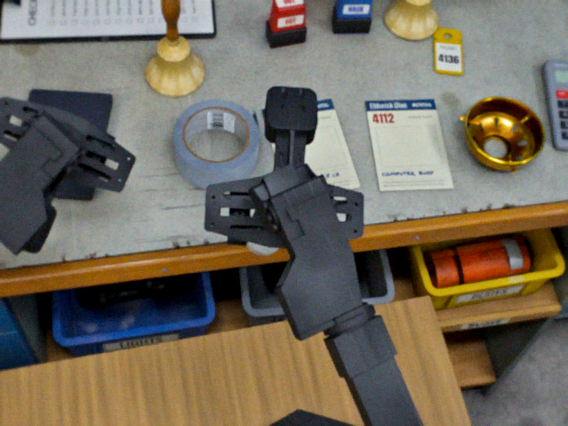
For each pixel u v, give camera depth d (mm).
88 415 1106
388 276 1391
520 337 1695
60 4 1209
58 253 1014
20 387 1117
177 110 1136
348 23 1210
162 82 1140
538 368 1984
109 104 1116
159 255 1024
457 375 1843
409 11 1210
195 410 1121
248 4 1245
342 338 662
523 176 1128
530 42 1252
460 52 1226
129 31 1194
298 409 1123
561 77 1197
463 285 1394
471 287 1393
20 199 755
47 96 1120
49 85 1140
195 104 1088
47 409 1105
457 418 1144
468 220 1085
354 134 1140
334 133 1135
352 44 1221
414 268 1469
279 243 779
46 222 765
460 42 1237
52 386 1121
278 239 779
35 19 1191
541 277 1413
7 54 1161
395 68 1205
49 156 754
